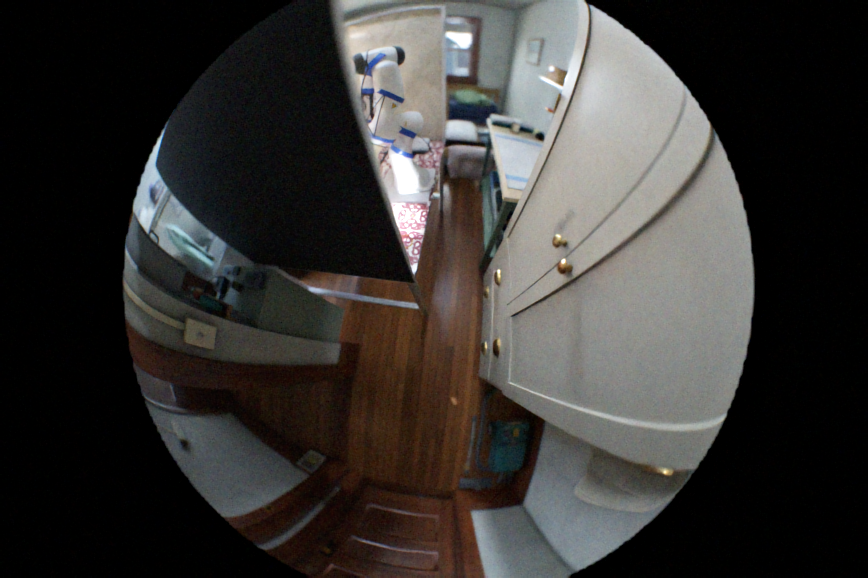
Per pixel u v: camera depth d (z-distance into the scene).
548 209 0.468
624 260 0.199
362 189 0.288
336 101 0.132
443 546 0.317
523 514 0.510
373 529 0.407
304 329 0.776
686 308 0.075
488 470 0.951
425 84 0.704
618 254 0.213
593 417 0.193
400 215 0.840
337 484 0.715
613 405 0.165
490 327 1.065
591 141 0.227
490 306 1.126
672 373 0.077
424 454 1.053
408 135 0.614
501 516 0.542
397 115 0.539
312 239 0.473
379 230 0.408
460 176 1.914
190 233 0.523
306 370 0.726
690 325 0.065
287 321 0.655
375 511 0.603
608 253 0.232
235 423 0.694
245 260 0.975
